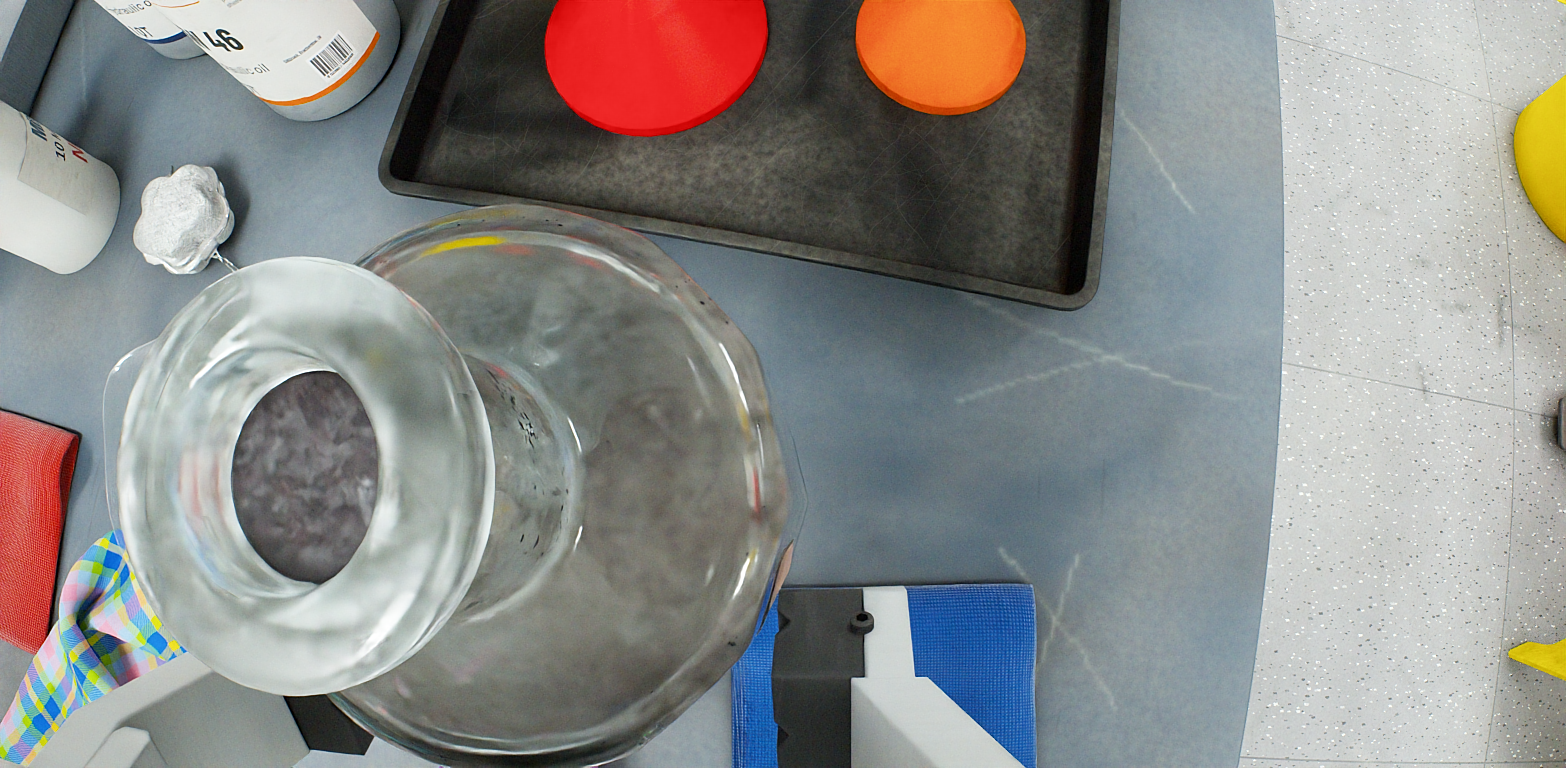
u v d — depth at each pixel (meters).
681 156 0.439
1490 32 1.396
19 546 0.406
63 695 0.385
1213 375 0.415
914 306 0.424
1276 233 0.428
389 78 0.457
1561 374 1.264
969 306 0.424
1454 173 1.338
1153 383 0.415
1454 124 1.357
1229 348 0.417
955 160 0.435
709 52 0.417
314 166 0.448
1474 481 1.236
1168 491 0.405
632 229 0.405
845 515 0.407
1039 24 0.449
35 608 0.400
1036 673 0.391
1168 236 0.428
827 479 0.410
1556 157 1.223
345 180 0.446
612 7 0.392
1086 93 0.436
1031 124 0.438
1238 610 0.393
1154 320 0.420
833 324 0.424
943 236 0.428
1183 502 0.404
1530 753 1.143
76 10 0.482
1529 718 1.155
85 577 0.381
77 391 0.428
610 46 0.405
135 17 0.409
